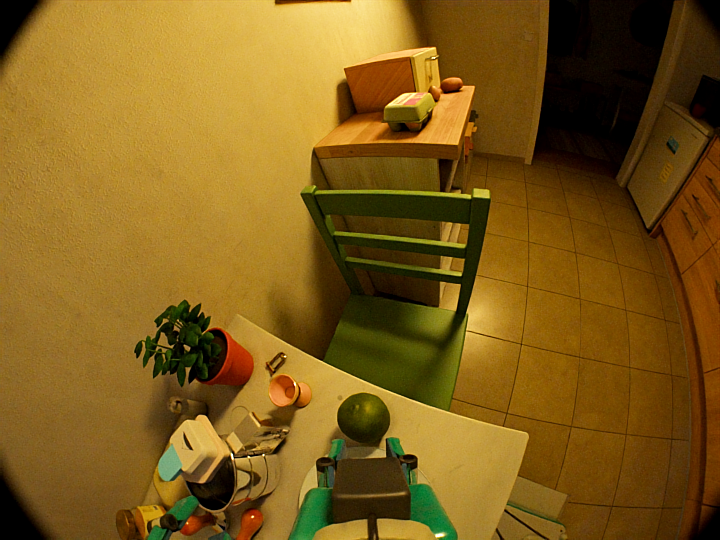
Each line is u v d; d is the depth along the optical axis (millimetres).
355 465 86
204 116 314
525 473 596
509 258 1207
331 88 590
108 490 164
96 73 123
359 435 238
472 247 427
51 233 136
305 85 502
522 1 699
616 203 1187
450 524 57
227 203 420
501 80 1230
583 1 885
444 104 603
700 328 429
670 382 497
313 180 643
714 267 387
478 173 1717
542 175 1543
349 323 727
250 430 229
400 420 291
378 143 511
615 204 1185
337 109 645
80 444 148
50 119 94
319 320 827
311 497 79
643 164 940
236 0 242
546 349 871
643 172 952
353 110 719
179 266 350
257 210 496
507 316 1026
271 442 286
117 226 232
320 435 299
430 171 518
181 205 330
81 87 114
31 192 99
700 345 406
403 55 517
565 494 406
